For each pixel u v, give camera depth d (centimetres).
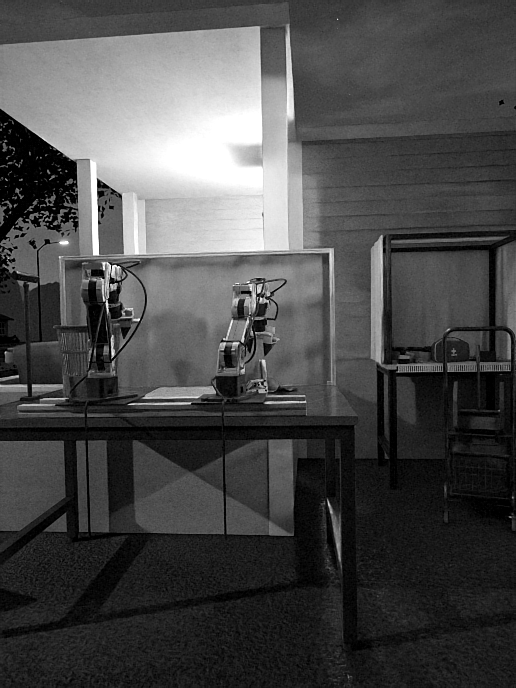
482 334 386.8
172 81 304.8
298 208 408.4
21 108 337.4
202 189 540.8
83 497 270.4
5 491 274.1
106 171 473.7
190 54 275.3
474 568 223.0
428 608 192.2
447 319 390.4
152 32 255.4
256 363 258.2
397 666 159.8
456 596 200.3
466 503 304.2
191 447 264.3
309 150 406.5
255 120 364.3
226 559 236.4
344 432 165.3
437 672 156.7
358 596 201.7
